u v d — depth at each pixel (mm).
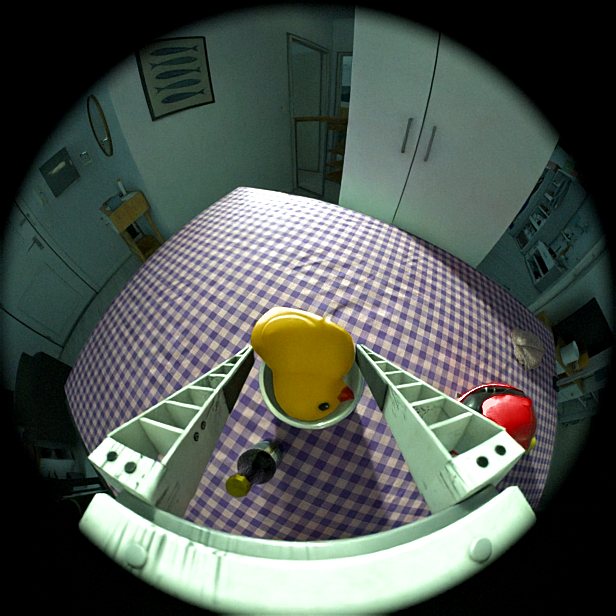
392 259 532
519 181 232
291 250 547
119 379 341
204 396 75
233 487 121
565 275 402
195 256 553
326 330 117
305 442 304
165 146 667
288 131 1429
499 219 383
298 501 240
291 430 316
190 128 710
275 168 1664
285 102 1104
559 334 494
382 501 228
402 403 64
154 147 611
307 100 1506
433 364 370
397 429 64
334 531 199
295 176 2015
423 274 505
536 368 315
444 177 426
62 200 549
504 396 196
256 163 1417
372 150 499
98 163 709
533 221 1420
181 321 432
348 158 575
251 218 646
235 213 674
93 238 1107
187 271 520
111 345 389
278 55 584
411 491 231
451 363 367
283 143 1503
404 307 447
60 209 573
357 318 433
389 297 462
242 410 333
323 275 497
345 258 530
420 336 406
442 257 550
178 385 351
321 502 238
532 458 165
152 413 52
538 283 1356
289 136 1493
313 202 699
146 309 453
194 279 502
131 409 307
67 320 1050
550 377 281
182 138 721
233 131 988
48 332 789
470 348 382
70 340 1086
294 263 520
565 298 442
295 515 222
